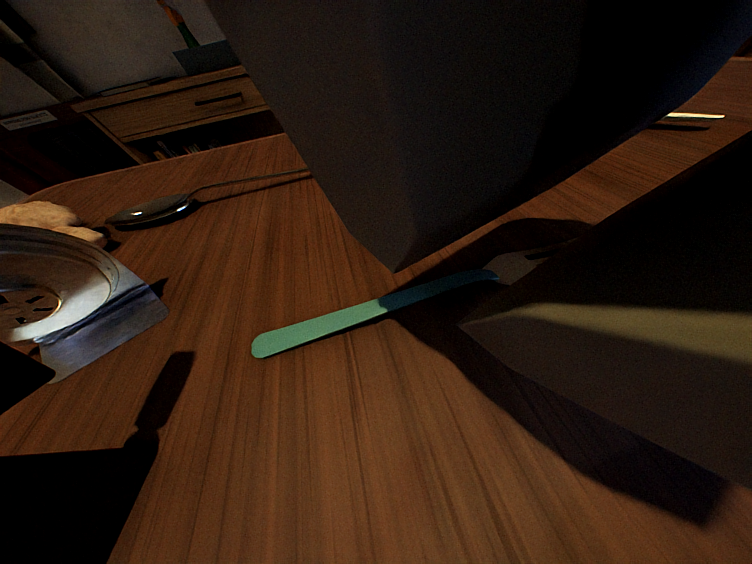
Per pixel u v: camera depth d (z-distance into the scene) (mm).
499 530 50
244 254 133
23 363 50
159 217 168
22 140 984
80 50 866
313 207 157
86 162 1073
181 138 1072
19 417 86
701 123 151
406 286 99
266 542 55
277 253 129
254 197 182
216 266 130
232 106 852
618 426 59
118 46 871
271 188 188
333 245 126
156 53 900
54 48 853
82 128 986
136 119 842
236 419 74
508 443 60
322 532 54
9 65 870
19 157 1024
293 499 59
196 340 97
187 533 58
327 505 57
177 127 881
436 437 63
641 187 118
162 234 165
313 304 101
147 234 169
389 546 51
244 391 80
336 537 53
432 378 73
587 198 119
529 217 116
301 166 210
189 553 55
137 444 74
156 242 159
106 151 1071
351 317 85
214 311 107
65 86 925
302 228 142
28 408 88
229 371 86
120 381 90
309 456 64
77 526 53
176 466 68
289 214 156
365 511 55
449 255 107
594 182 127
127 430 77
